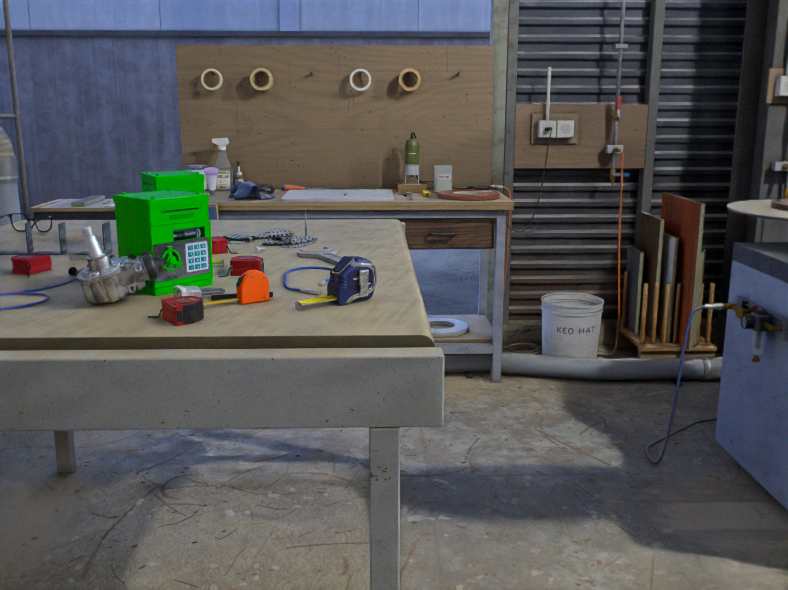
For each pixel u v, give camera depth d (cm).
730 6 407.7
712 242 437.3
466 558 231.8
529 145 412.6
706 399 357.5
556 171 423.8
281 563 229.1
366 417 129.2
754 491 272.3
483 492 271.3
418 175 411.5
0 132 327.8
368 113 403.8
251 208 354.8
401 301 154.9
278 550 235.8
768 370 258.0
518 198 428.6
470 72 400.8
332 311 147.4
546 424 329.3
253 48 395.2
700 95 419.4
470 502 264.5
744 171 399.2
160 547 237.3
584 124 411.1
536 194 428.4
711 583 219.8
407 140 394.2
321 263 192.1
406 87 394.1
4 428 127.8
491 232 365.7
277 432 320.8
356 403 128.6
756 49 386.2
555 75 412.8
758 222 374.2
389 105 403.2
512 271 437.4
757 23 383.5
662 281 402.4
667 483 278.0
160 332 133.6
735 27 411.9
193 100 399.8
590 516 255.6
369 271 154.1
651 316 402.9
